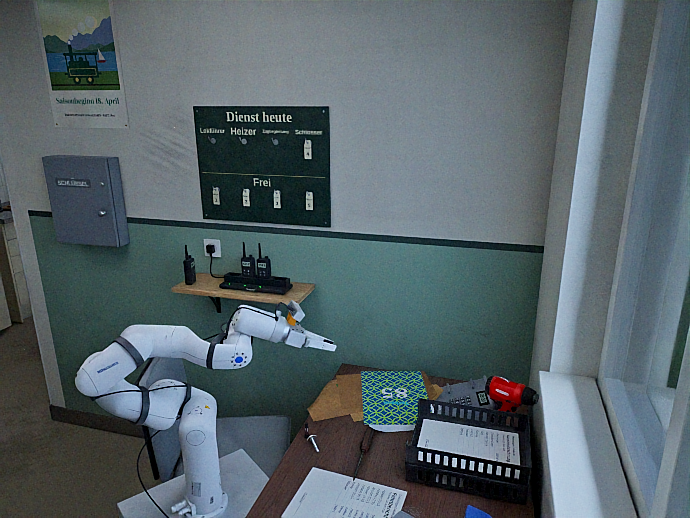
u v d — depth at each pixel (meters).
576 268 1.403
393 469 1.591
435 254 2.156
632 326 1.405
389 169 2.108
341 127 2.115
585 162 1.321
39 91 2.484
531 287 2.082
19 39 2.432
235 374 2.642
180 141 2.345
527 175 1.964
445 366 2.291
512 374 2.212
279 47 2.093
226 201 2.350
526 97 1.888
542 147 1.921
